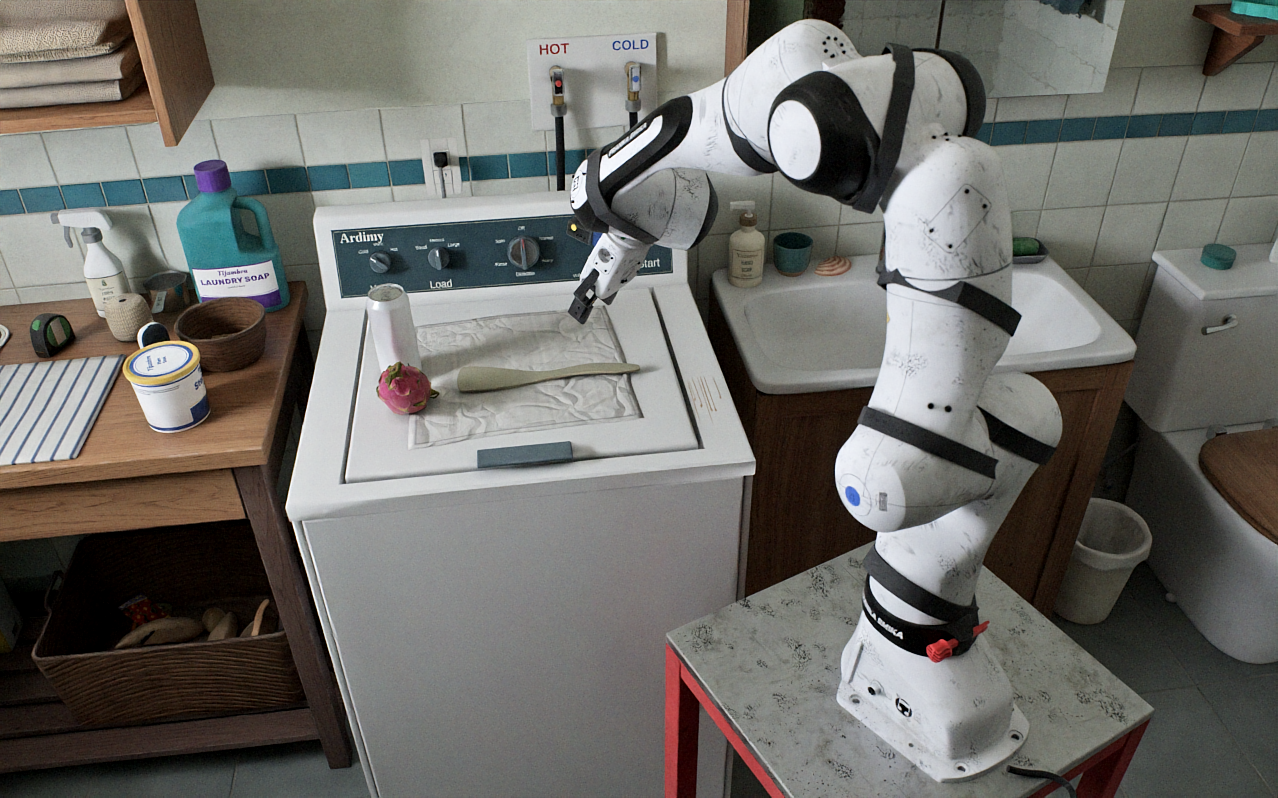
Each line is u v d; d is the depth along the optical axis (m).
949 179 0.846
